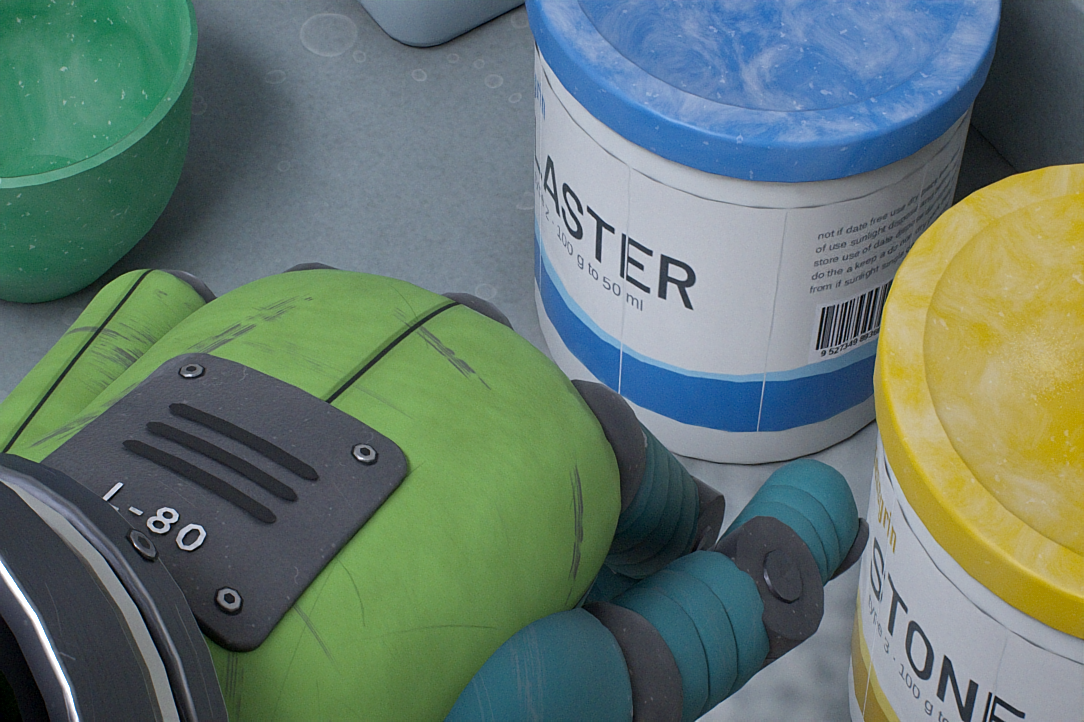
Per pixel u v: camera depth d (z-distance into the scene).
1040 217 0.681
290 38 0.896
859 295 0.745
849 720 0.730
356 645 0.289
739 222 0.716
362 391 0.318
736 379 0.757
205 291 0.356
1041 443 0.633
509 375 0.331
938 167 0.732
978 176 0.868
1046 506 0.621
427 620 0.298
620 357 0.770
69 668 0.233
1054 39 0.825
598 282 0.757
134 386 0.315
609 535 0.333
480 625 0.306
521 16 0.908
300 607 0.287
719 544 0.364
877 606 0.681
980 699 0.648
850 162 0.700
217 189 0.849
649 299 0.746
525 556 0.314
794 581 0.363
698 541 0.383
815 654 0.744
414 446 0.312
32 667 0.233
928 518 0.626
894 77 0.713
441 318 0.337
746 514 0.373
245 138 0.865
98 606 0.242
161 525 0.287
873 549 0.678
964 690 0.650
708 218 0.717
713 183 0.708
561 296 0.781
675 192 0.715
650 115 0.698
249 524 0.291
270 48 0.893
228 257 0.831
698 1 0.729
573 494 0.324
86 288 0.820
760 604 0.356
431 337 0.331
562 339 0.792
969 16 0.727
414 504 0.305
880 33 0.724
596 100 0.709
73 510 0.261
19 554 0.237
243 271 0.827
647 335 0.756
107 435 0.301
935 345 0.651
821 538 0.373
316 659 0.285
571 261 0.765
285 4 0.907
